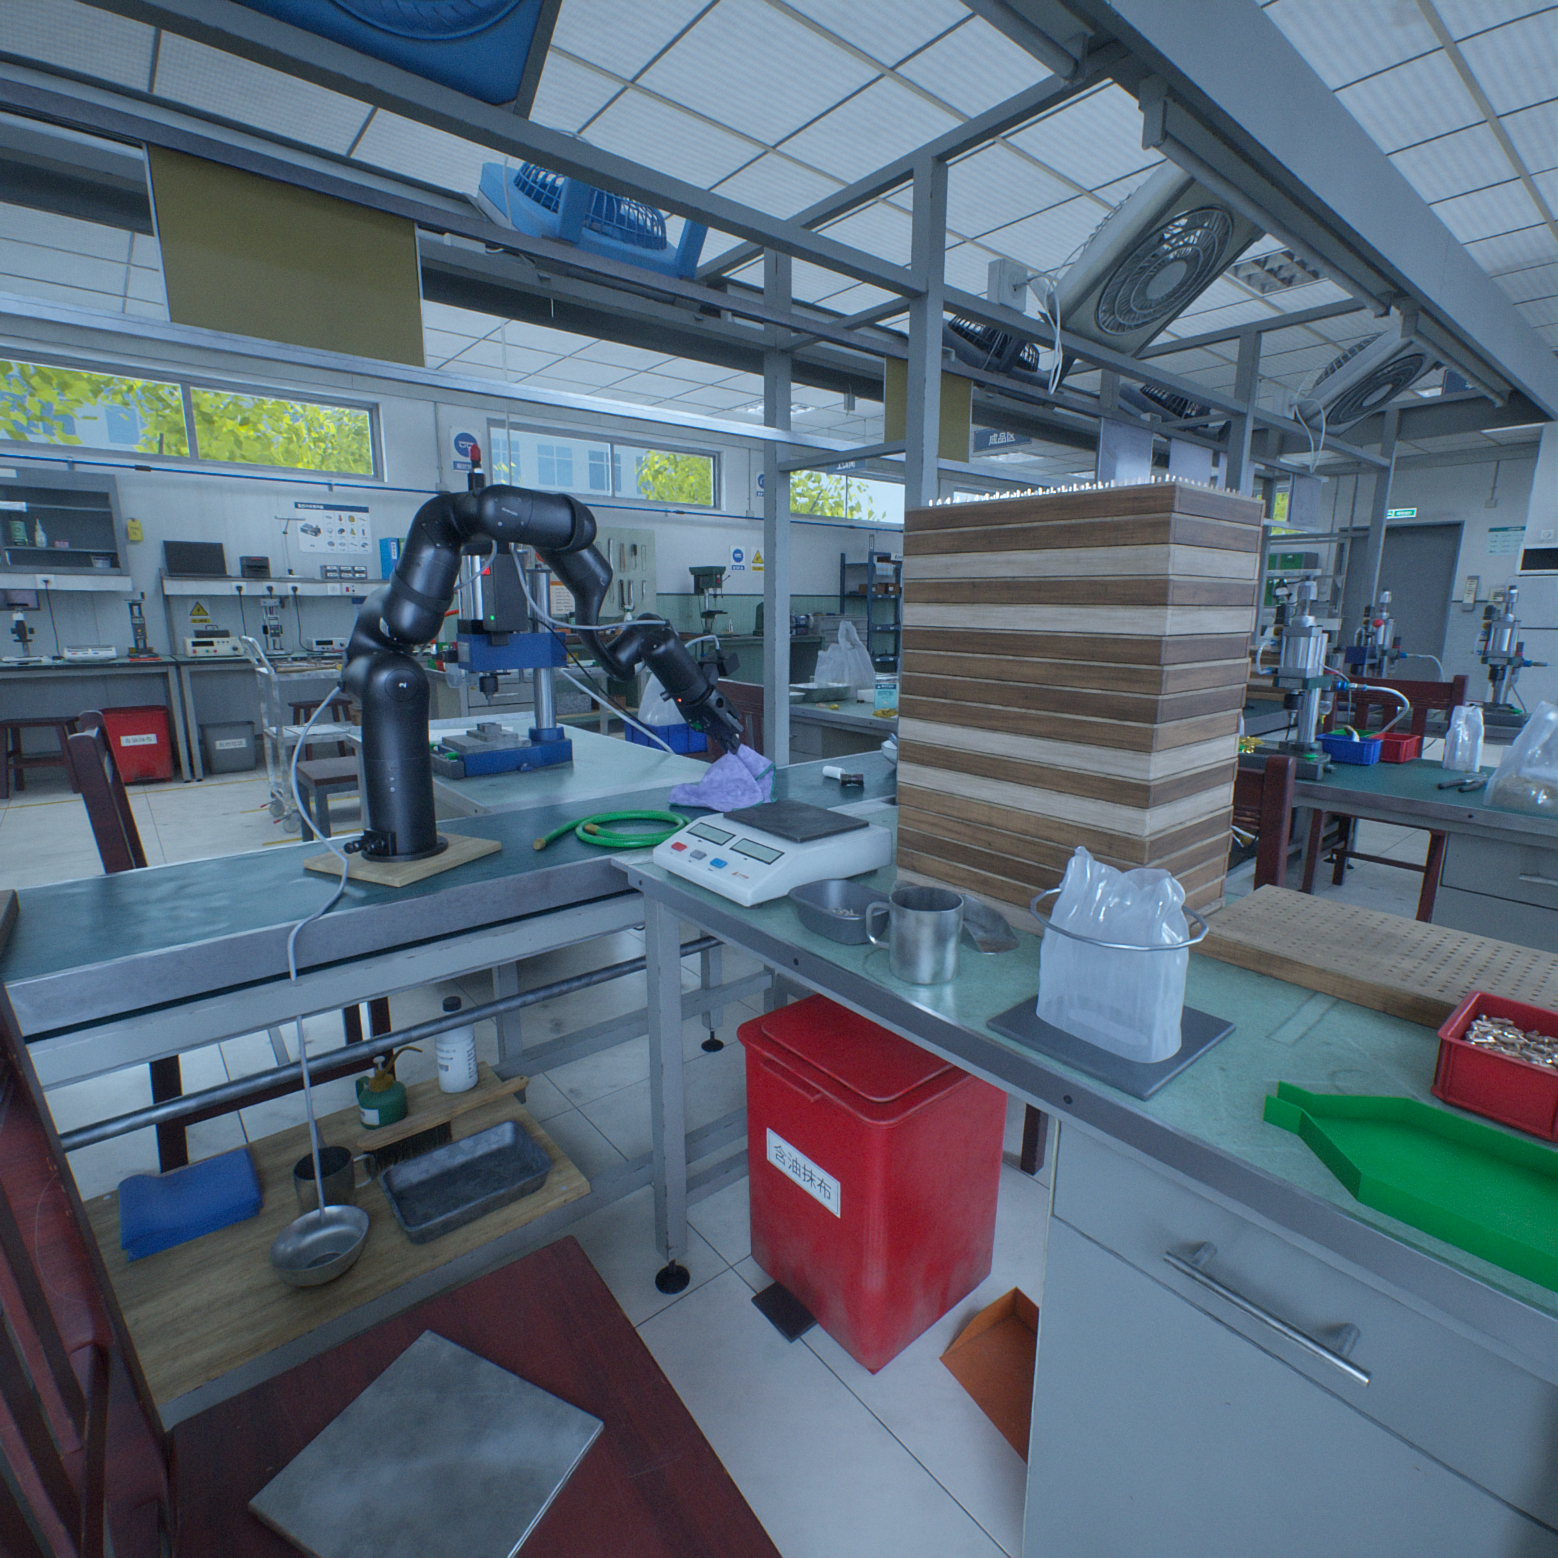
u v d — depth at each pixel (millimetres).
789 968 976
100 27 2433
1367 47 2492
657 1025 1279
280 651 5469
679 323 1668
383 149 3084
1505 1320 481
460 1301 822
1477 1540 553
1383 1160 593
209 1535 617
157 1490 666
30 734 5166
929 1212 1211
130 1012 957
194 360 5367
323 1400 721
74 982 887
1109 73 1227
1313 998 842
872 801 1670
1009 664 986
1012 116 1336
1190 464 2740
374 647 1279
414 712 1215
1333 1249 549
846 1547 1002
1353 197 1446
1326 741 2121
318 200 1085
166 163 984
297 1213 1249
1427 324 2283
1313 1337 585
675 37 2465
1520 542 8610
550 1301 823
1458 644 9102
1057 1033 758
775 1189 1312
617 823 1498
